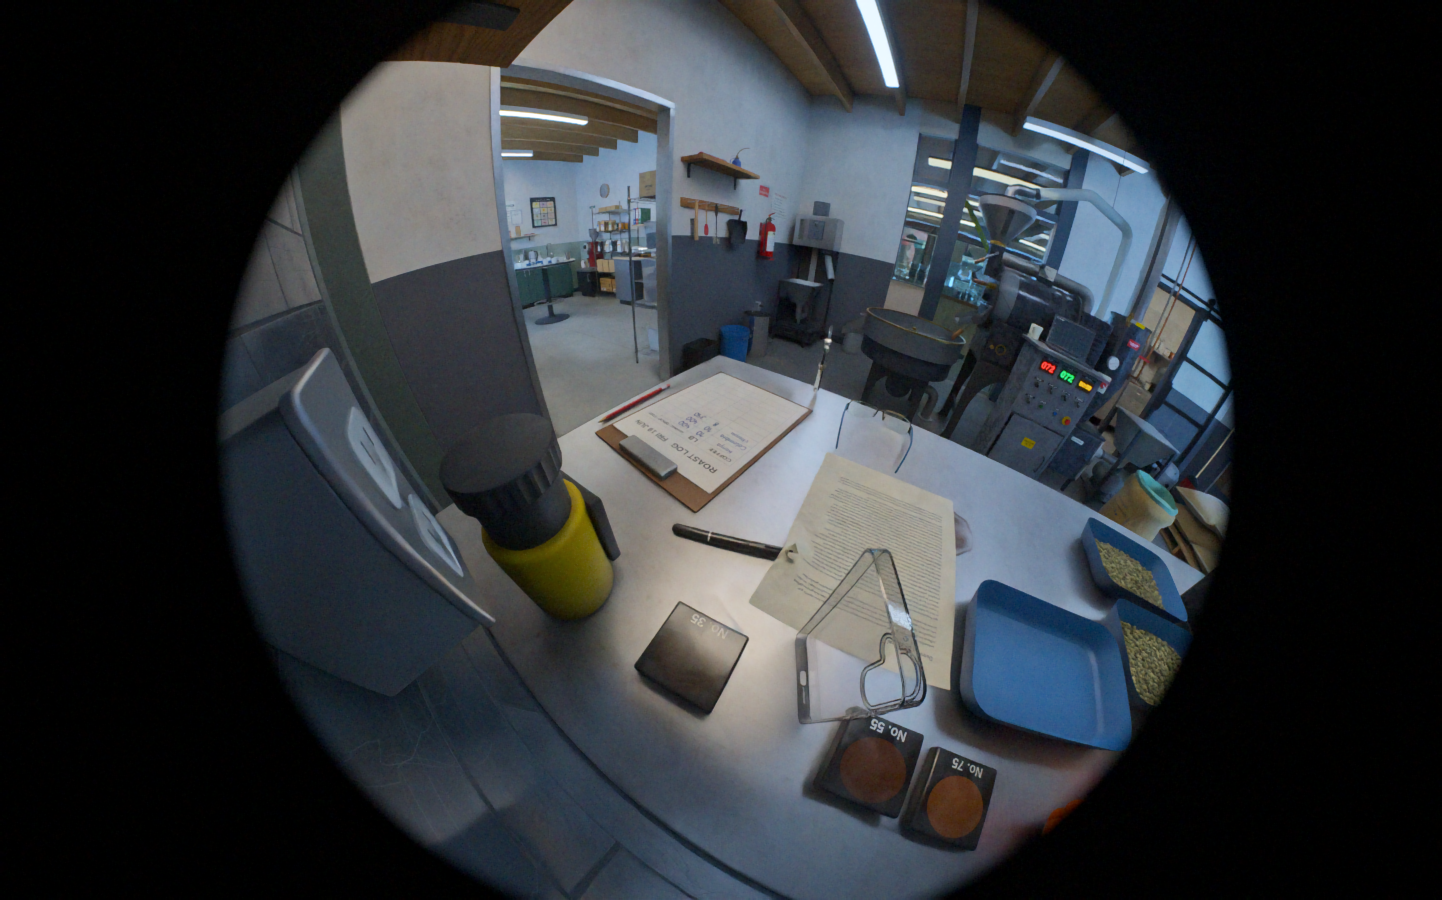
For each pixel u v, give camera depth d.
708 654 0.200
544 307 4.966
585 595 0.216
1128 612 0.167
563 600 0.201
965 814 0.086
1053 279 1.221
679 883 0.055
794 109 2.143
